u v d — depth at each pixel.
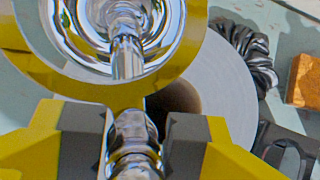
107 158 0.107
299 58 0.555
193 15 0.101
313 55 0.598
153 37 0.226
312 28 0.603
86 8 0.209
